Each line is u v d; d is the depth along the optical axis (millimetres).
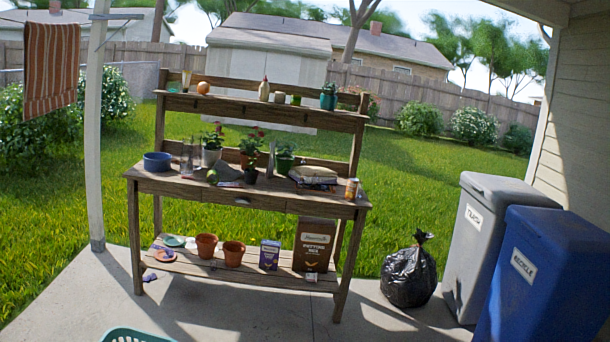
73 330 1648
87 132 2233
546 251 1380
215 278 2101
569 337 1434
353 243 2032
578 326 1410
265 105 2162
